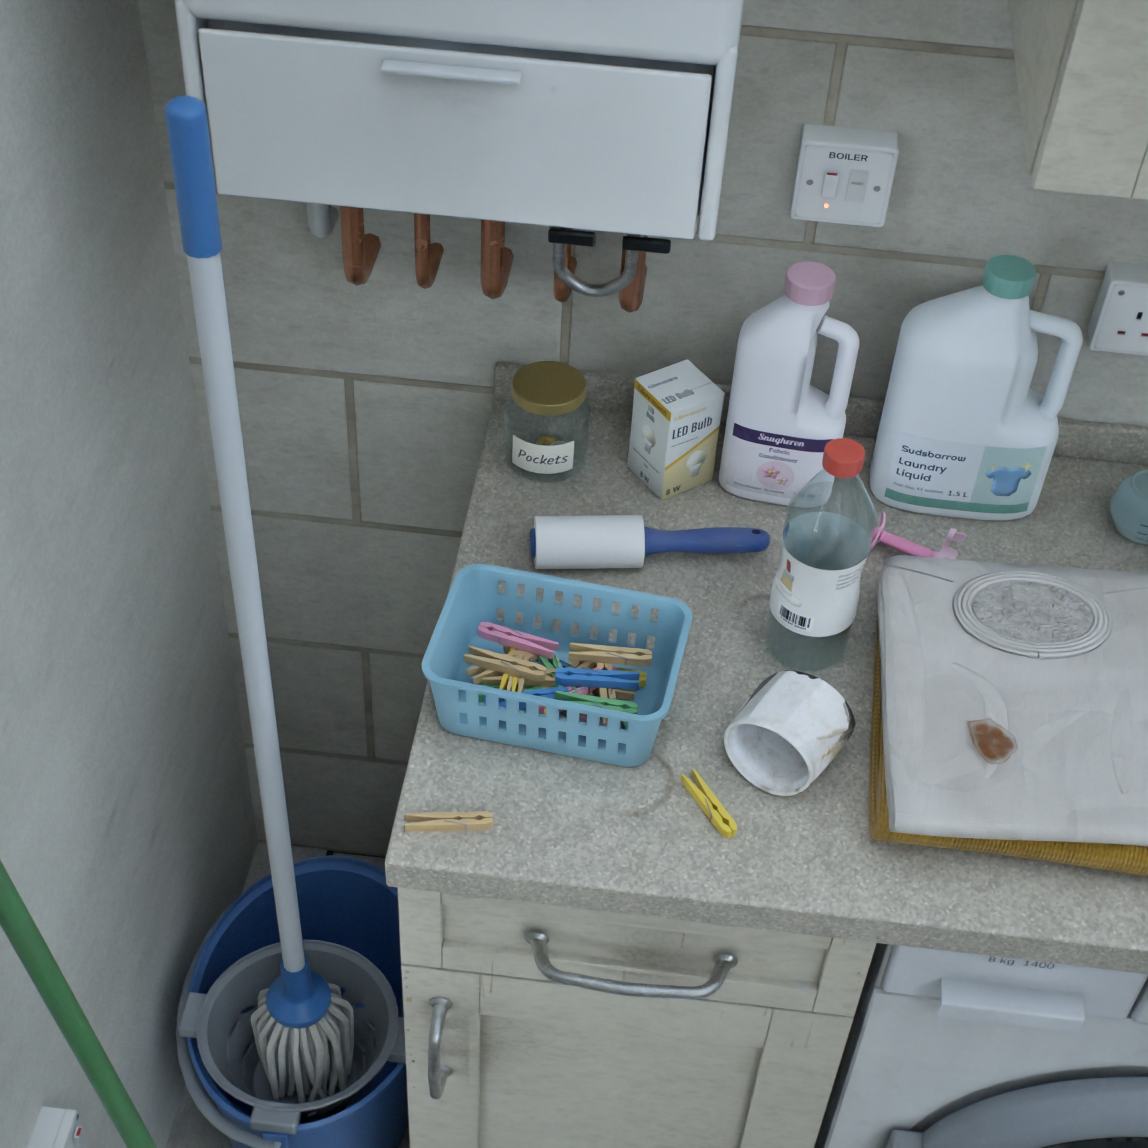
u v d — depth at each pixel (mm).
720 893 1455
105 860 1825
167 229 1786
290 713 2337
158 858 2029
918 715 1510
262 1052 2018
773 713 1488
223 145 1370
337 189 1388
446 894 1514
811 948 1526
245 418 1970
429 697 1592
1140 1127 1624
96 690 1730
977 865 1485
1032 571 1629
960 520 1787
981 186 1658
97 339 1614
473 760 1543
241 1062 2099
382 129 1344
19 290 1414
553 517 1694
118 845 1865
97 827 1785
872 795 1520
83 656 1678
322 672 2270
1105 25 1215
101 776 1778
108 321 1638
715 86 1292
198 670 2110
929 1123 1770
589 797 1519
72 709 1664
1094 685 1543
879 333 1792
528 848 1479
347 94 1326
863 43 1569
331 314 1852
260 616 1531
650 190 1357
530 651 1583
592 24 1263
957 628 1584
